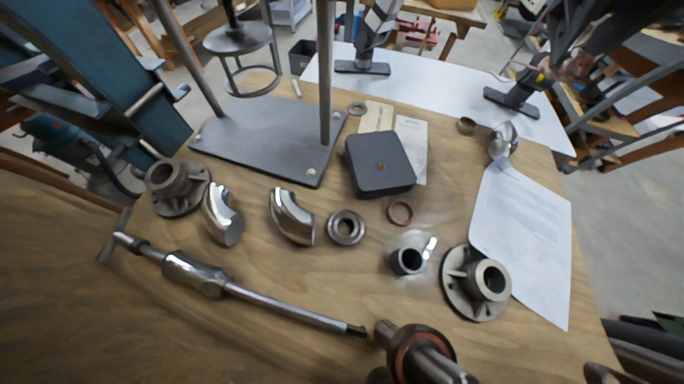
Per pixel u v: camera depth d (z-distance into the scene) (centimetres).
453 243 31.1
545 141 47.9
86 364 11.2
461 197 35.5
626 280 99.6
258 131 41.9
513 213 33.6
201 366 17.0
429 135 43.3
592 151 136.0
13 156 106.6
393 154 36.0
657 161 151.3
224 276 25.2
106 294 20.8
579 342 22.8
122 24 278.6
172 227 32.1
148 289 26.9
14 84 36.1
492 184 36.8
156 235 31.3
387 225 32.8
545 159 40.5
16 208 31.2
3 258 17.5
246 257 29.9
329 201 35.0
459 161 39.7
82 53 27.7
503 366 22.1
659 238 113.4
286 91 50.8
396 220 32.7
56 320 13.4
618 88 220.0
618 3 16.8
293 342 24.4
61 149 104.7
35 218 31.0
